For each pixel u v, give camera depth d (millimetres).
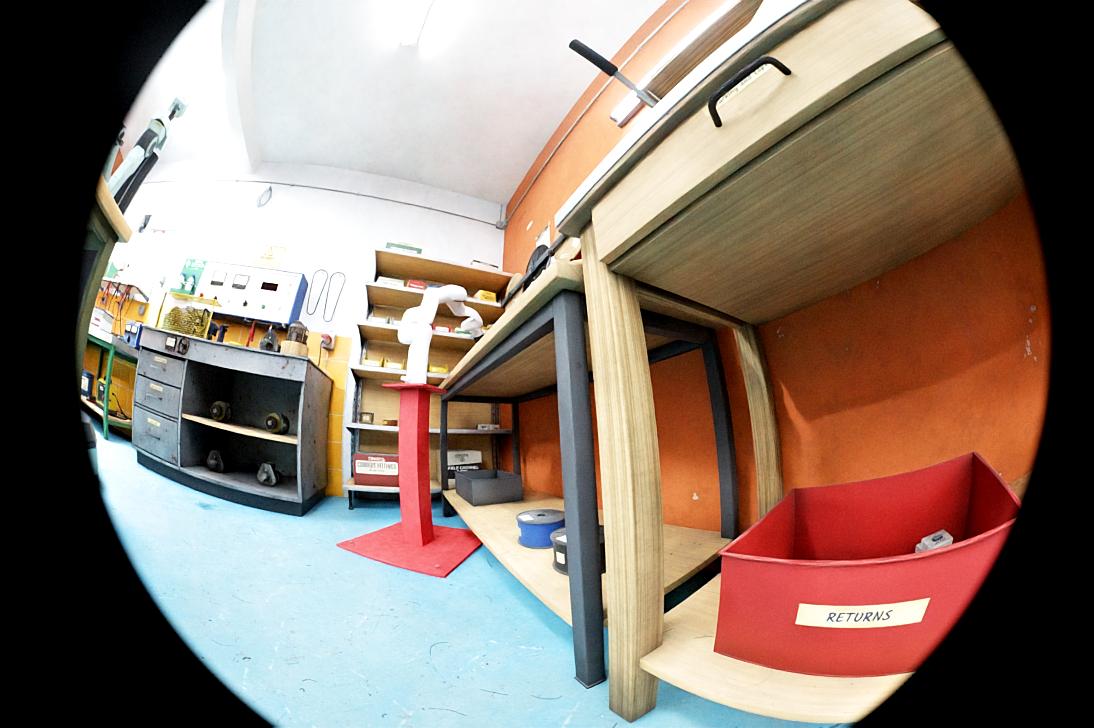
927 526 116
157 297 718
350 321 1869
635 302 392
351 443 1592
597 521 384
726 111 208
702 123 236
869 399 394
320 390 1376
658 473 316
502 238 2905
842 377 463
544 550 657
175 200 815
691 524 737
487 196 2893
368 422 1517
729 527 563
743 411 685
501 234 2915
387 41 1093
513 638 409
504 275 2322
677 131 268
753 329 628
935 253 248
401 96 1595
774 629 140
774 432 545
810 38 102
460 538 1051
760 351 615
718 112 217
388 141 1983
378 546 810
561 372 466
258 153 1434
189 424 621
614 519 299
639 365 356
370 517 1168
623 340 354
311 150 1757
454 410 2102
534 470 1672
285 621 205
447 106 1797
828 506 301
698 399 821
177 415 534
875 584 79
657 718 142
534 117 2025
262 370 959
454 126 2003
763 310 544
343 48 991
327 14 643
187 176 893
